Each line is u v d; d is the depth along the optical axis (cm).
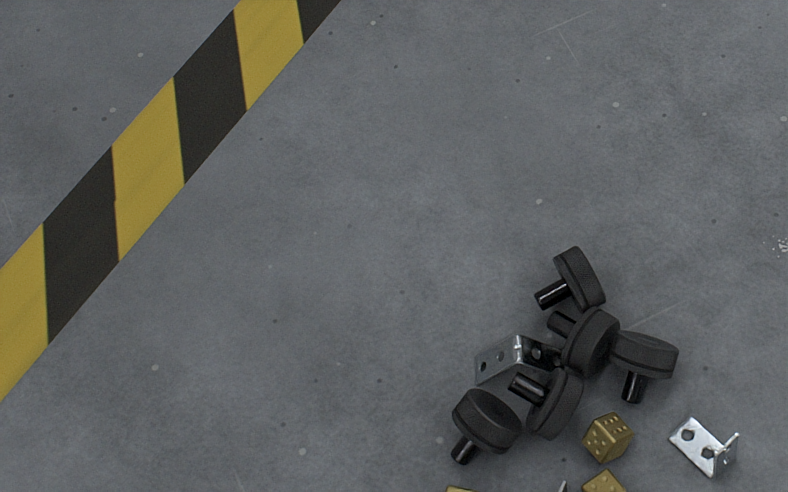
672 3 94.4
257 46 92.6
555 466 78.4
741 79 91.4
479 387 80.7
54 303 83.3
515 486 77.8
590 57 92.2
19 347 81.9
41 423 79.7
